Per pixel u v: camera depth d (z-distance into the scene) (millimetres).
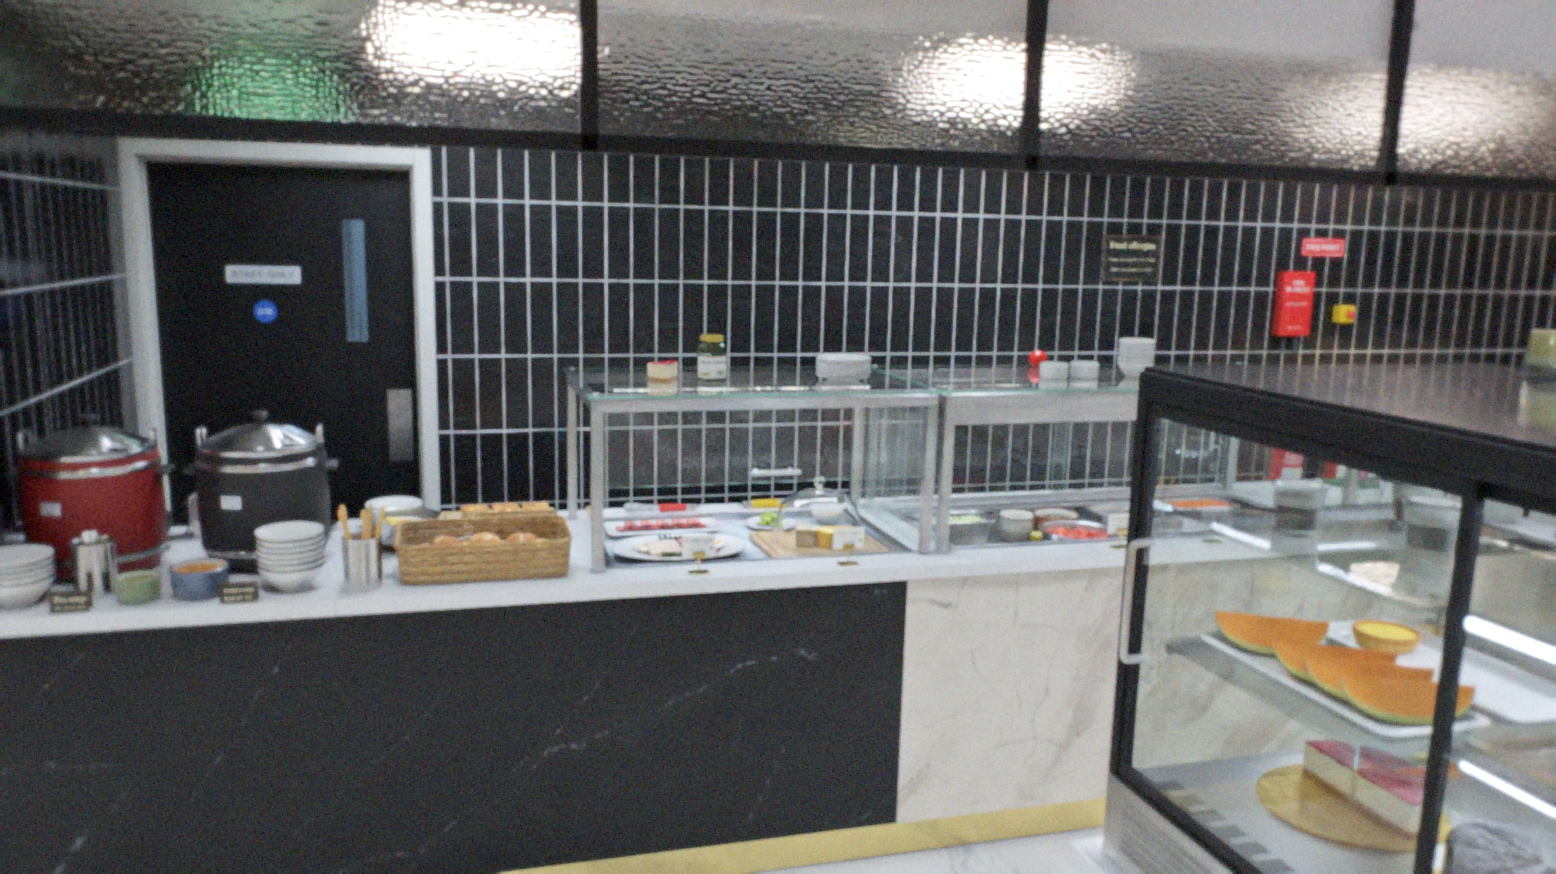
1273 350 5643
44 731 2749
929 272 5076
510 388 4666
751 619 3199
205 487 3009
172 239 4330
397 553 2970
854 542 3270
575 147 2825
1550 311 6078
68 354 3519
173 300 4367
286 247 4442
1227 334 5554
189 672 2816
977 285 5151
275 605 2823
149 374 4293
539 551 3046
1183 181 5342
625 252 4696
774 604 3210
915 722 3401
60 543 2889
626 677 3128
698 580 3114
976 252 5120
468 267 4539
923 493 3376
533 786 3111
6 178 3054
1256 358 5624
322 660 2898
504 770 3080
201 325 4409
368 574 2926
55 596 2713
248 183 4367
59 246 3464
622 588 3059
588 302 4691
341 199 4466
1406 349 5863
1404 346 5856
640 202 4677
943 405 3357
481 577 3022
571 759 3127
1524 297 6012
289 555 2851
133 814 2839
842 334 5016
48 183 3386
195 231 4346
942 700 3413
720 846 3302
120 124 2550
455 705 3012
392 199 4516
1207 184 5379
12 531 3026
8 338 3036
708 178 4736
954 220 5065
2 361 2991
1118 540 3608
